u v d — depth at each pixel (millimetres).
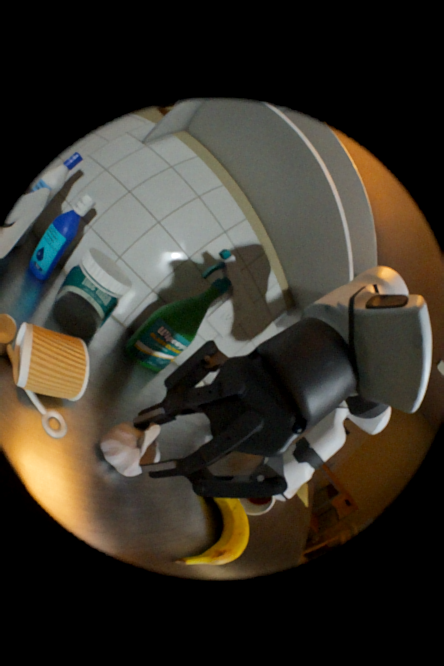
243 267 357
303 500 223
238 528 68
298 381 66
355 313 59
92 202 100
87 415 101
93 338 189
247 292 400
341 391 63
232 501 112
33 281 90
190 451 189
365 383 64
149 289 298
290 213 212
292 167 104
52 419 60
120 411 148
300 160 80
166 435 182
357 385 64
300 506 189
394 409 901
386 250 528
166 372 338
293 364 71
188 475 72
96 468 65
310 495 286
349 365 63
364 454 907
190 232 267
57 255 112
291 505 183
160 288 307
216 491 58
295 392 66
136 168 130
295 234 254
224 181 218
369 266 296
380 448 747
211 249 304
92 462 67
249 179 193
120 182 138
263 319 475
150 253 259
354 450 1070
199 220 258
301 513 154
